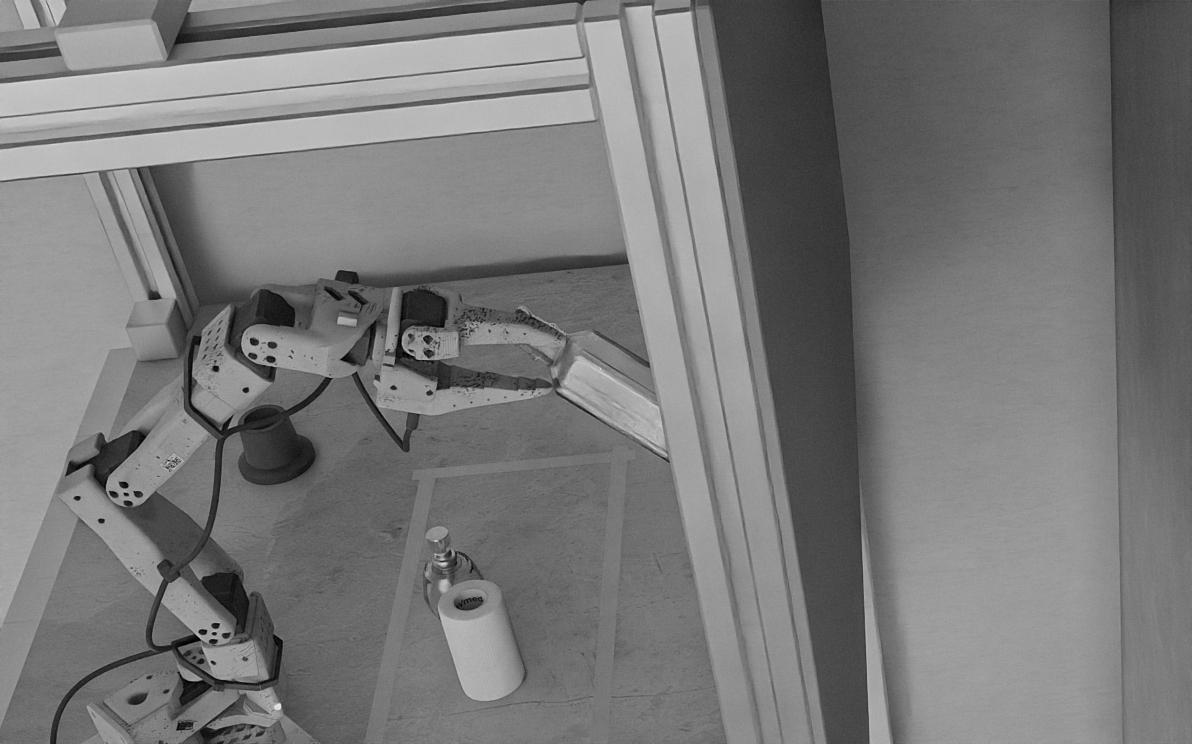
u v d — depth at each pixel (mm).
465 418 1726
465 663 1461
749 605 949
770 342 872
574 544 1597
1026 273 1926
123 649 1561
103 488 1281
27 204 1847
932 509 2114
